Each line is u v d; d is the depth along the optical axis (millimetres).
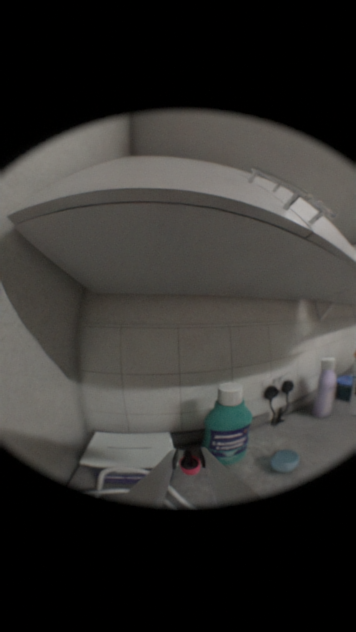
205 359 327
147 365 301
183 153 301
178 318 360
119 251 169
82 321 313
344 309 548
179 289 341
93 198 75
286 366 353
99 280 260
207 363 325
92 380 262
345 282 241
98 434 162
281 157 223
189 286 322
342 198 315
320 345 407
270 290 348
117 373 281
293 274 237
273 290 347
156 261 205
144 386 281
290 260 185
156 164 135
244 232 134
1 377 70
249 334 369
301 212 141
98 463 75
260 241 148
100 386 261
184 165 153
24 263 125
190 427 252
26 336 138
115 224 116
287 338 387
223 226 127
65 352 240
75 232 114
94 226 112
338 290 339
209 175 125
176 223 124
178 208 102
